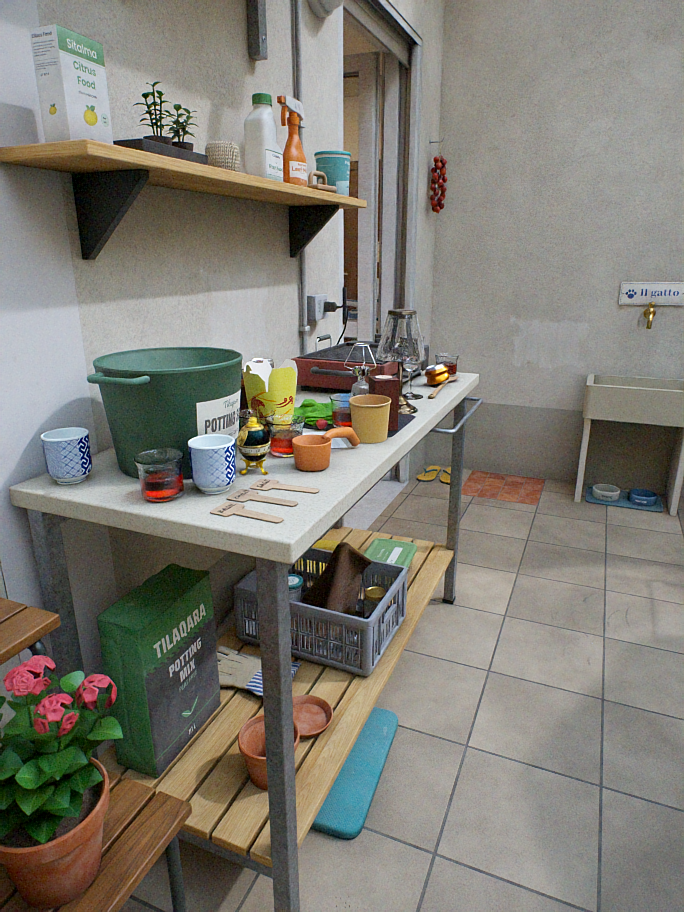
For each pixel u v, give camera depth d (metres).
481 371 3.469
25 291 1.036
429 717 1.699
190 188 1.339
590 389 2.955
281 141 1.746
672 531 2.834
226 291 1.583
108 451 1.224
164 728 1.227
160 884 1.250
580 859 1.299
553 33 2.872
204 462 0.970
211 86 1.427
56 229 1.078
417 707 1.737
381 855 1.309
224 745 1.316
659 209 2.910
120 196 1.065
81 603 1.242
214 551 1.680
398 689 1.809
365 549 2.191
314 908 1.203
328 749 1.305
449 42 3.053
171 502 0.970
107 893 0.794
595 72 2.852
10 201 0.990
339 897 1.224
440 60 3.065
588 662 1.926
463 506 3.123
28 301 1.044
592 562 2.551
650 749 1.587
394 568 1.730
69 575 1.204
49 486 1.039
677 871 1.273
